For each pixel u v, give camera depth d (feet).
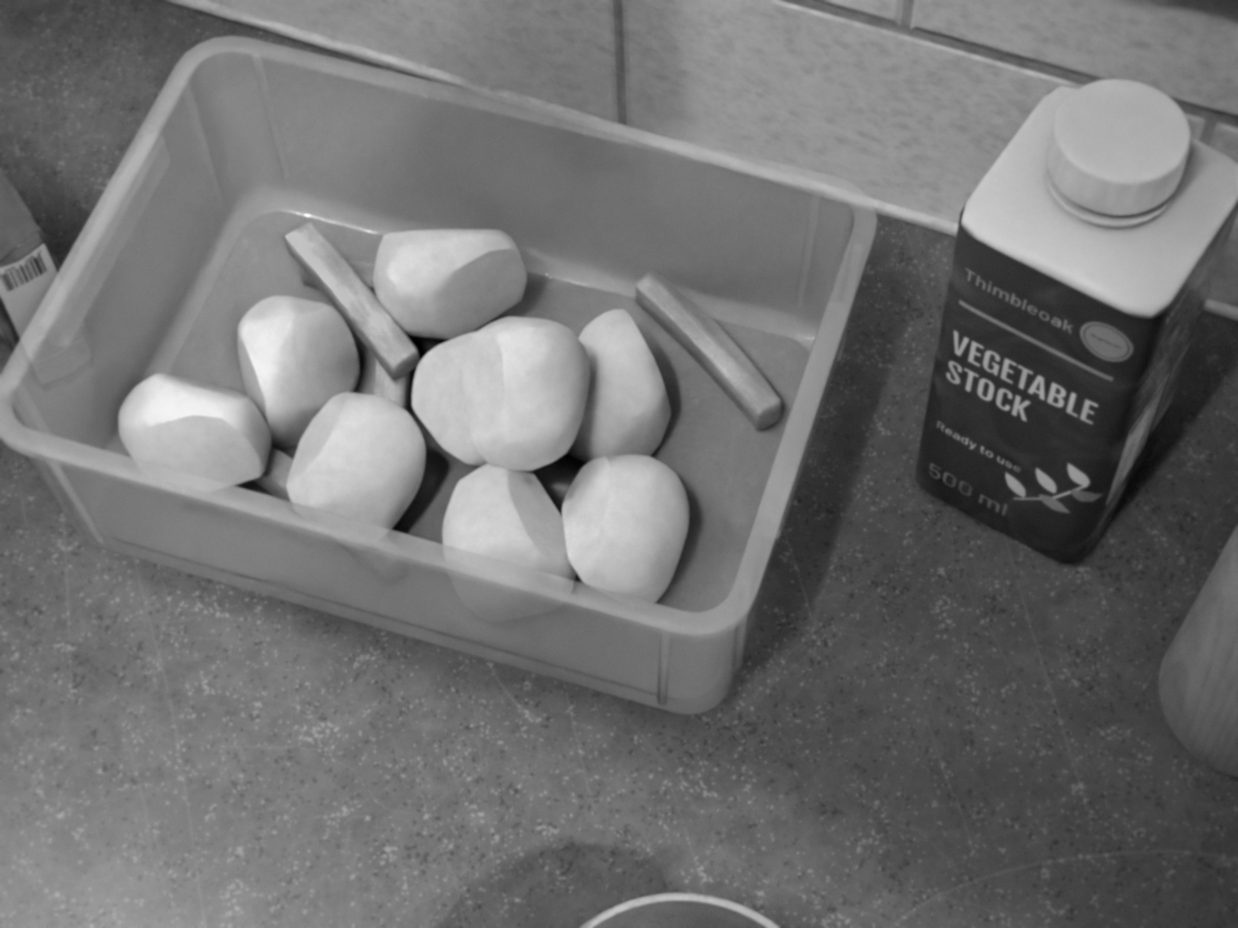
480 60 2.569
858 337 2.405
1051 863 2.077
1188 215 1.897
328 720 2.177
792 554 2.262
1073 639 2.202
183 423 2.203
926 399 2.359
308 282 2.435
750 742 2.152
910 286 2.440
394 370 2.312
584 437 2.259
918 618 2.219
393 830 2.113
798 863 2.084
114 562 2.280
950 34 2.226
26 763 2.161
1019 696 2.170
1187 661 2.052
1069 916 2.049
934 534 2.270
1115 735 2.145
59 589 2.264
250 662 2.213
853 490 2.301
